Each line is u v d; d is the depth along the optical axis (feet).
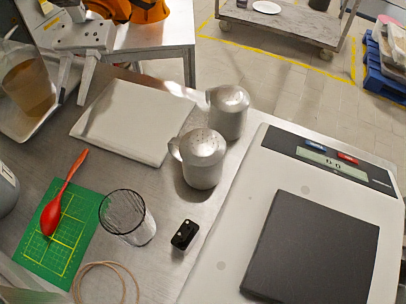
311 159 1.277
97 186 1.442
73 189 1.414
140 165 1.530
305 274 0.881
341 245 0.940
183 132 1.672
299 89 5.930
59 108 1.783
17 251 1.178
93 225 1.301
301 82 6.077
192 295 0.901
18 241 1.219
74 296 1.081
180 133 1.664
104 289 1.126
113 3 1.375
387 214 1.083
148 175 1.494
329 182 1.181
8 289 0.500
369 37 6.829
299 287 0.854
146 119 1.690
